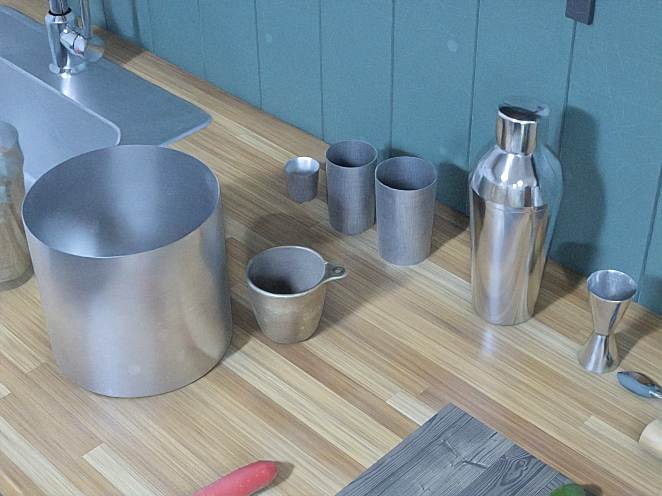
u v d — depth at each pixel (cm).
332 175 113.3
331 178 113.7
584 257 109.6
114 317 92.2
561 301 107.8
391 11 113.5
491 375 99.8
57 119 144.9
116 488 89.9
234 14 133.0
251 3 129.6
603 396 97.4
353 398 97.8
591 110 100.6
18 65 148.1
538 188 94.6
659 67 93.3
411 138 120.2
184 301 93.8
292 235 117.0
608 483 89.5
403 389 98.6
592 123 101.2
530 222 96.3
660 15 90.9
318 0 120.9
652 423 91.0
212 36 138.4
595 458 91.7
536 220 96.3
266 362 101.6
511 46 104.1
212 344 99.4
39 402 97.9
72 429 95.2
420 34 112.0
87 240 105.9
